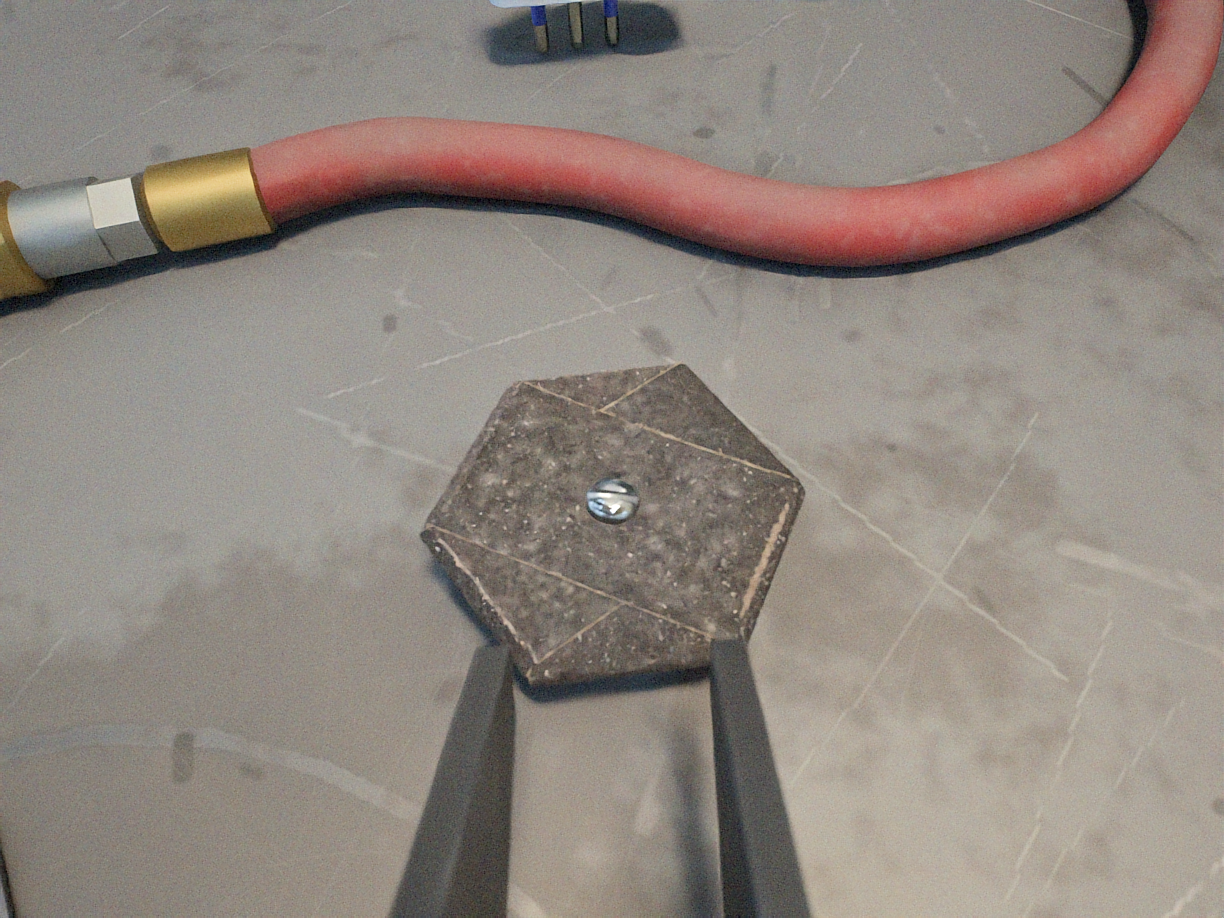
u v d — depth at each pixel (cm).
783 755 15.4
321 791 15.3
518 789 15.3
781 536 15.4
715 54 25.0
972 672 16.0
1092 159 20.1
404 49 25.5
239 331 20.5
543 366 19.7
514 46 25.4
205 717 16.1
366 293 21.0
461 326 20.4
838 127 23.3
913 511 17.7
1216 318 19.8
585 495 15.8
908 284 20.6
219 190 20.2
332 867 14.7
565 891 14.5
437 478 18.4
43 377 20.0
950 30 25.2
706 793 15.1
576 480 15.9
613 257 21.3
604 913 14.3
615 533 15.4
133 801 15.4
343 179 21.1
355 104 24.4
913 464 18.2
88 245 20.0
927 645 16.3
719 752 10.9
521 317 20.5
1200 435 18.4
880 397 19.1
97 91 25.0
